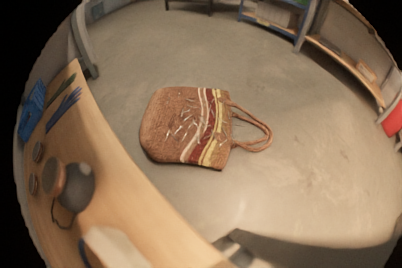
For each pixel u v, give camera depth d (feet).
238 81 2.569
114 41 3.549
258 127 2.154
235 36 3.530
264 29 4.133
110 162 0.959
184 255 0.753
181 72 2.612
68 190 0.657
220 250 1.460
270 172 1.874
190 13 4.717
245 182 1.804
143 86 2.424
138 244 0.752
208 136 1.726
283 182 1.825
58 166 0.568
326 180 1.861
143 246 0.751
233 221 1.605
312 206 1.699
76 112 1.150
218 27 3.828
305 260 0.309
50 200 0.746
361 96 3.086
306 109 2.417
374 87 2.491
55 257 0.501
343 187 1.821
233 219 1.615
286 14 3.084
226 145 1.793
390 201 1.673
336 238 1.491
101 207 0.818
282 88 2.597
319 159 1.999
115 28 4.416
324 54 3.938
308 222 1.609
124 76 2.569
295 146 2.062
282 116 2.284
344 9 1.586
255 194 1.747
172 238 0.792
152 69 2.654
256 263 1.401
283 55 3.255
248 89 2.492
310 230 1.563
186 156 1.684
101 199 0.841
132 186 0.903
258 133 2.110
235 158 1.928
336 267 0.187
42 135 1.009
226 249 1.468
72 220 0.705
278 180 1.834
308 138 2.143
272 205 1.698
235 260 0.808
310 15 2.132
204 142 1.727
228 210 1.656
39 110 1.028
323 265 0.231
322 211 1.668
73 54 1.730
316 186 1.818
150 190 0.903
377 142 2.337
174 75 2.567
